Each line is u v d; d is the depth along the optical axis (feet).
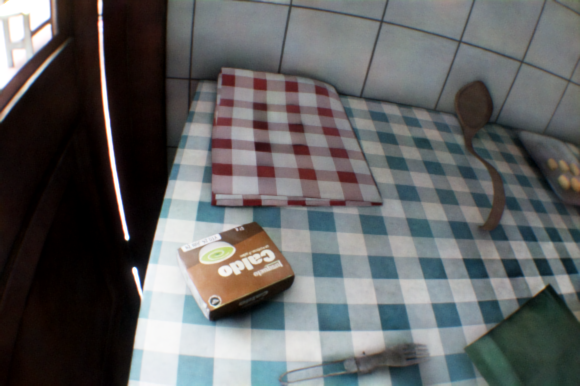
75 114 1.737
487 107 2.108
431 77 2.187
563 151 2.283
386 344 1.109
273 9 1.879
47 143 1.438
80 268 1.954
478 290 1.311
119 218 2.804
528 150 2.095
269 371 0.994
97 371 2.120
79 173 1.965
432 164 1.837
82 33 1.629
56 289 1.590
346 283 1.256
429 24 1.952
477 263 1.409
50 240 1.538
